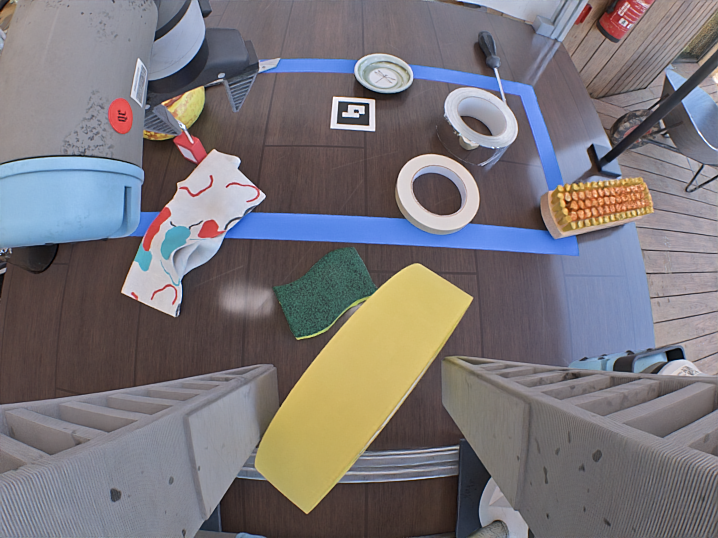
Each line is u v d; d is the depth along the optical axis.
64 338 0.363
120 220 0.090
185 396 0.055
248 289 0.405
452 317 0.078
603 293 0.438
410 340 0.072
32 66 0.056
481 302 0.420
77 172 0.072
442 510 0.343
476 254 0.438
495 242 0.445
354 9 0.575
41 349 0.354
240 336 0.388
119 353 0.368
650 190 1.668
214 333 0.387
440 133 0.479
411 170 0.447
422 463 0.334
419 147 0.479
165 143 0.456
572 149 0.511
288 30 0.543
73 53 0.063
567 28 0.574
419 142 0.482
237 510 0.328
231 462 0.054
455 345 0.403
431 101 0.509
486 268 0.434
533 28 0.620
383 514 0.339
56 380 0.345
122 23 0.074
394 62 0.509
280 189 0.445
